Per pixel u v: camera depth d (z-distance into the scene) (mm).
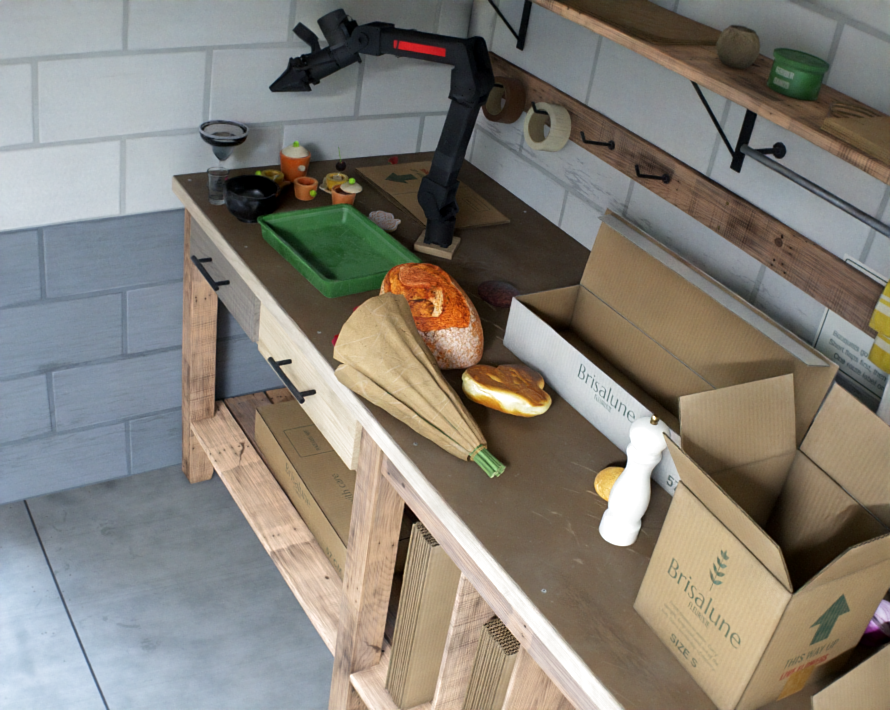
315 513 2367
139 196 2361
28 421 2523
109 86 2173
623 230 1835
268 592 2531
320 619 2195
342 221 2266
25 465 2589
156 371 2661
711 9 1918
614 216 1888
